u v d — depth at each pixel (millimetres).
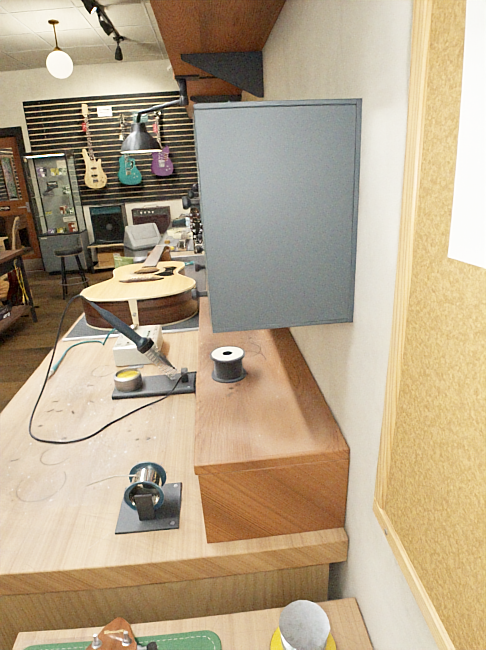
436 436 265
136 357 1031
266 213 397
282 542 527
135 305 1226
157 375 957
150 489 601
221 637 470
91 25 3988
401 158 306
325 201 399
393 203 327
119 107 5651
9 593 507
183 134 5872
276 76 769
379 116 336
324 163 385
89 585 513
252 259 413
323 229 409
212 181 381
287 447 502
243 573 530
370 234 382
